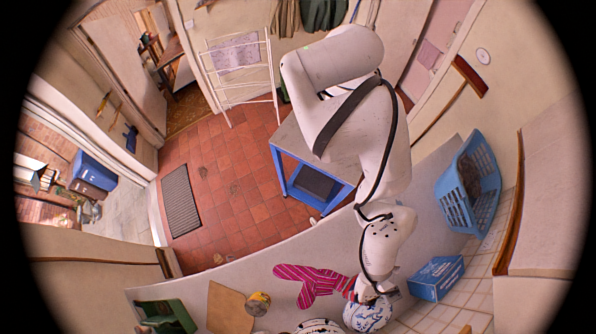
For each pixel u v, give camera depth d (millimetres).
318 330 360
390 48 1382
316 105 210
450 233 612
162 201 1504
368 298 346
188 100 2041
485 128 579
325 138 198
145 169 1381
